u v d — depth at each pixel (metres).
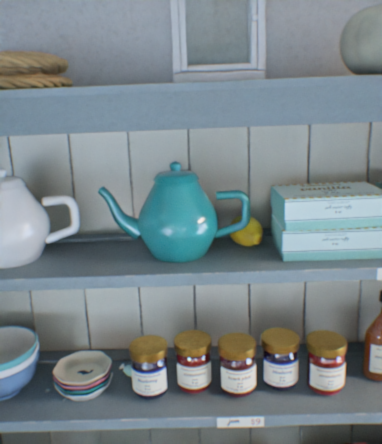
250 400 0.778
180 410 0.760
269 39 0.818
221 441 1.010
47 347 0.955
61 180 0.862
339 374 0.767
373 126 0.829
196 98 0.581
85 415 0.758
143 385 0.774
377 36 0.629
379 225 0.695
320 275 0.675
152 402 0.783
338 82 0.567
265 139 0.838
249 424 0.744
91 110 0.593
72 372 0.823
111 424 0.747
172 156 0.848
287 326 0.935
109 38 0.821
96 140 0.842
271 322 0.933
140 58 0.829
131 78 0.839
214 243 0.804
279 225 0.723
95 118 0.603
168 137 0.839
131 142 0.842
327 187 0.744
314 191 0.720
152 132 0.837
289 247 0.700
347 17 0.807
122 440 1.013
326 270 0.673
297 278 0.677
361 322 0.931
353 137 0.835
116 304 0.927
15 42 0.825
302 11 0.806
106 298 0.924
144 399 0.791
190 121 0.607
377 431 0.999
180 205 0.693
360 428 0.997
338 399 0.772
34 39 0.823
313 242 0.697
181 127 0.614
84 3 0.806
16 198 0.716
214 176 0.857
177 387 0.820
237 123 0.610
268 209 0.872
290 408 0.755
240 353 0.754
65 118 0.602
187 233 0.690
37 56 0.642
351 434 1.003
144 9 0.808
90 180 0.861
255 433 1.004
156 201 0.705
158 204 0.701
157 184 0.716
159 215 0.695
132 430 1.006
